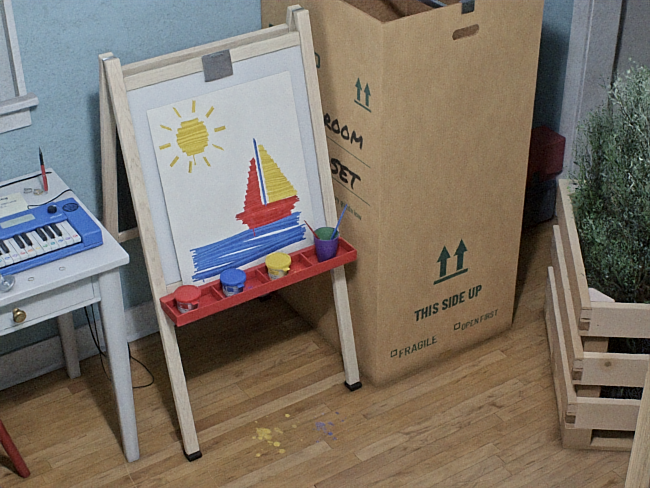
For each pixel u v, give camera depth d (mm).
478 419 3285
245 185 3031
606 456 3147
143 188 2883
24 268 2735
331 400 3369
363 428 3265
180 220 2957
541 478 3082
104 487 3091
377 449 3192
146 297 3614
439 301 3384
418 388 3406
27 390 3438
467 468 3121
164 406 3364
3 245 2752
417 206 3141
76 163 3248
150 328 3655
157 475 3125
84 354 3555
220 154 2973
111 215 3147
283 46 2987
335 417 3307
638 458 2530
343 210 3115
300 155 3097
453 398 3364
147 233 2922
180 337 3640
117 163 3040
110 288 2837
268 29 3019
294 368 3497
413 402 3354
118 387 3010
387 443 3211
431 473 3108
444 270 3329
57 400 3396
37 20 2983
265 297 3786
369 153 3020
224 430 3271
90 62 3123
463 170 3173
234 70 2939
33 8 2962
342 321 3319
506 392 3381
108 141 2960
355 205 3173
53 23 3011
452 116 3052
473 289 3444
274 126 3036
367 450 3189
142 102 2830
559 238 3470
